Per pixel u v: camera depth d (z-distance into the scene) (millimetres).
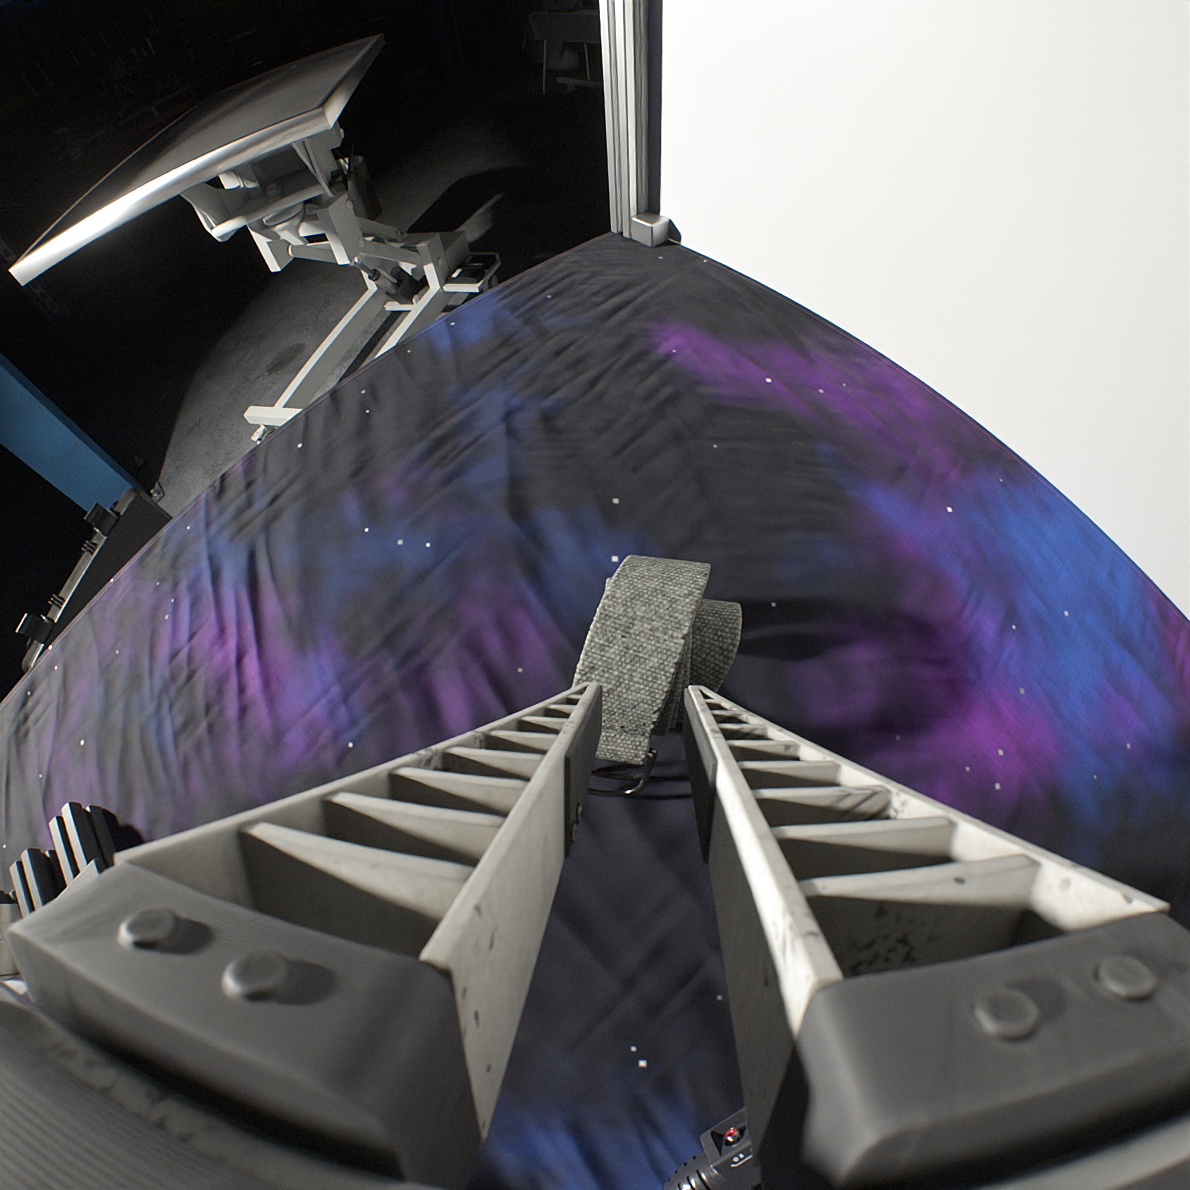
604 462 347
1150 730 244
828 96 253
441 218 2097
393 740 274
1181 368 196
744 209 385
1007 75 166
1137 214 165
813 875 51
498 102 3156
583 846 248
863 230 320
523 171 2311
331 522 339
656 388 375
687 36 278
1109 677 263
